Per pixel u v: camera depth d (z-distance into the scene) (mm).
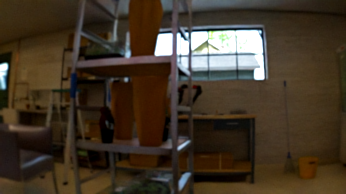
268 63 3485
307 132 3313
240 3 3354
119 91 1675
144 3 1359
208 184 2792
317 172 2886
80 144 1304
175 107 1256
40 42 4020
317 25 3454
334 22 3425
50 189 2044
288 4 3289
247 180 2894
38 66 3964
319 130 3293
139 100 1344
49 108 2697
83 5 1409
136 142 1532
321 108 3323
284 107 3393
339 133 3245
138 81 1422
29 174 1488
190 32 1843
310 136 3301
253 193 2372
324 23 3444
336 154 3214
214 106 3509
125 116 1639
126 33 3785
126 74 1810
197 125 3507
